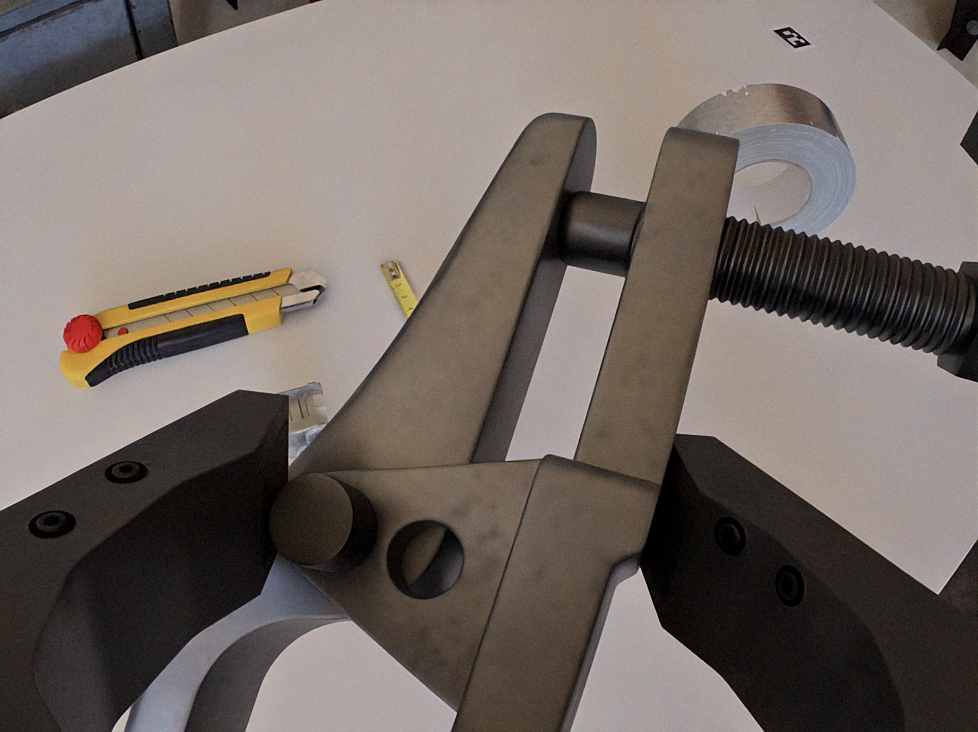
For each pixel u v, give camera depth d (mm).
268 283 430
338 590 104
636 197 538
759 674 87
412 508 107
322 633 349
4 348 400
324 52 581
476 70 593
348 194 500
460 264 129
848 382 478
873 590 76
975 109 727
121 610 73
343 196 498
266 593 114
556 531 94
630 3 693
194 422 98
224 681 118
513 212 131
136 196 475
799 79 672
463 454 116
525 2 664
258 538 98
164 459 87
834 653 74
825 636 76
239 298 427
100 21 579
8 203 458
